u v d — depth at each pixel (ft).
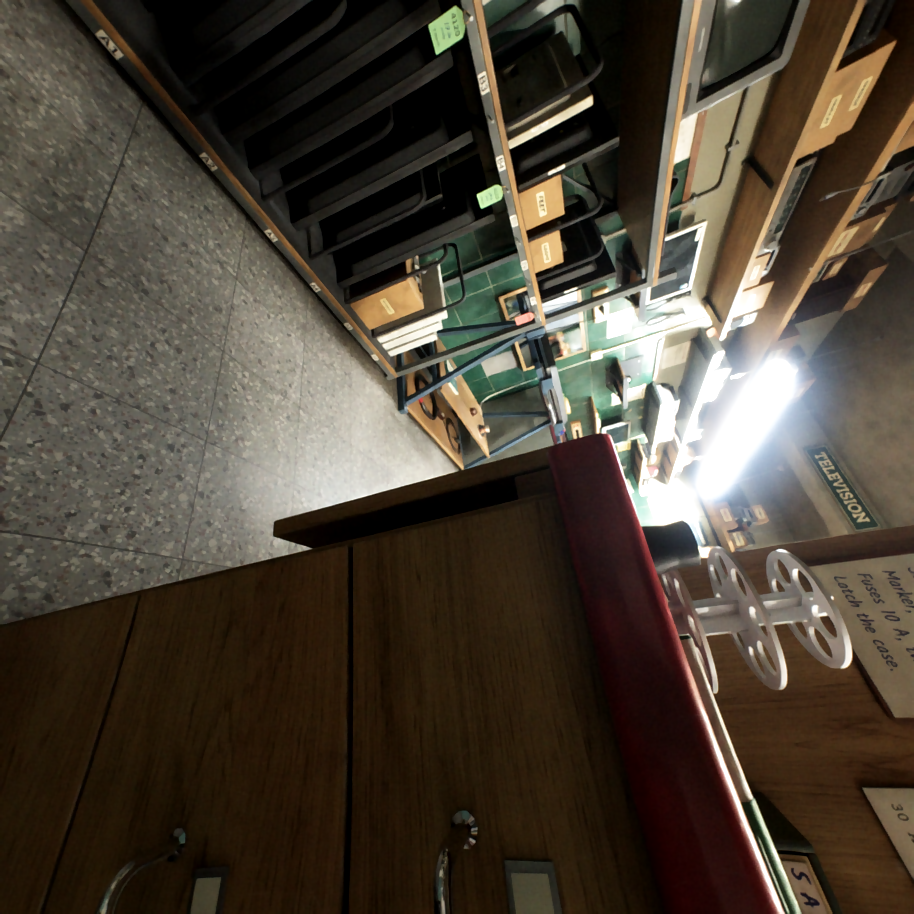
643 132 4.897
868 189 5.870
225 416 3.367
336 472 4.755
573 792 0.670
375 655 0.882
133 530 2.464
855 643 1.979
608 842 0.634
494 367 10.014
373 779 0.785
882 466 9.982
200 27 3.492
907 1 4.956
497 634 0.809
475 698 0.777
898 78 5.196
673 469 15.370
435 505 1.160
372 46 3.615
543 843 0.660
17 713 1.190
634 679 0.608
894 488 9.838
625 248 7.406
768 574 1.812
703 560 2.339
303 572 1.037
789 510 14.589
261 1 3.379
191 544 2.785
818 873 1.429
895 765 1.820
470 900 0.667
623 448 15.205
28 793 1.065
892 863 1.734
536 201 4.843
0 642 1.342
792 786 1.888
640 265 7.118
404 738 0.794
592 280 5.636
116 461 2.479
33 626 1.321
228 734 0.933
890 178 6.021
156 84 3.446
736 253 7.306
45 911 0.925
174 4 3.957
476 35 3.373
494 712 0.756
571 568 0.808
